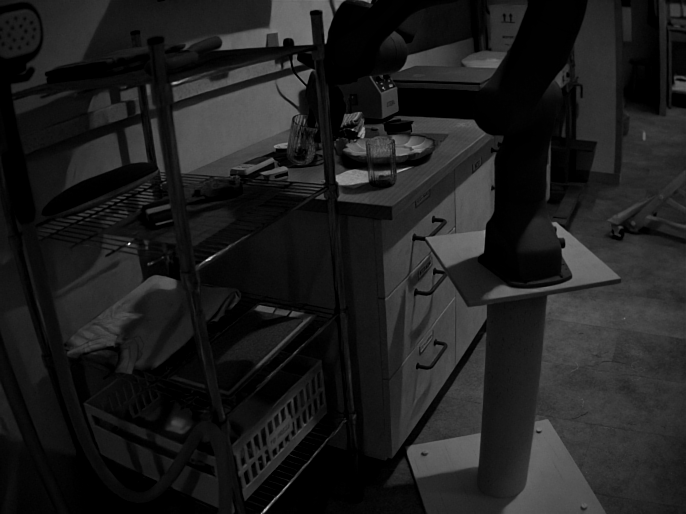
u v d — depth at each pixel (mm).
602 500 1512
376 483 1701
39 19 744
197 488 1251
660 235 3076
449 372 1955
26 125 1248
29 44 732
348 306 1506
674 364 2030
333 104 1329
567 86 3518
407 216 1503
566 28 1083
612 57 3584
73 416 945
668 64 6492
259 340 1295
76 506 1471
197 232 1110
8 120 759
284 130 2122
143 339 1325
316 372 1463
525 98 1155
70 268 1415
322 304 1541
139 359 1260
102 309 1519
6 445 1271
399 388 1600
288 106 2123
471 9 3653
